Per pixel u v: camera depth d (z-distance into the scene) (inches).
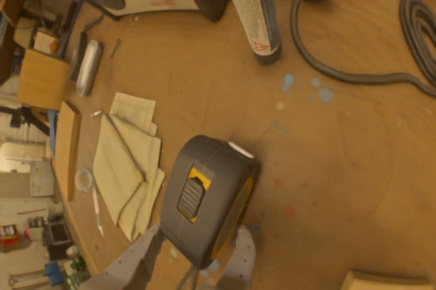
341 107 4.18
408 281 1.98
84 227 10.57
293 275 4.38
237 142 5.56
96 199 9.40
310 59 4.45
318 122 4.49
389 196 3.20
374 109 3.64
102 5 7.68
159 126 7.06
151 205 6.74
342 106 4.17
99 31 11.71
